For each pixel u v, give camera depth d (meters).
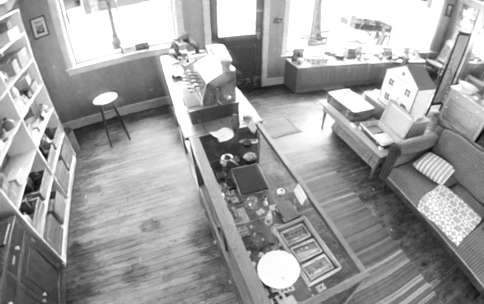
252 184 1.699
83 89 3.322
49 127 2.578
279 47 4.296
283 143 3.539
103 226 2.453
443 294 2.132
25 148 1.948
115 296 1.975
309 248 1.388
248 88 4.623
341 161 3.353
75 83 3.203
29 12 2.242
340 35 7.826
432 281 2.229
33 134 2.035
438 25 5.288
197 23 3.466
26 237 1.541
